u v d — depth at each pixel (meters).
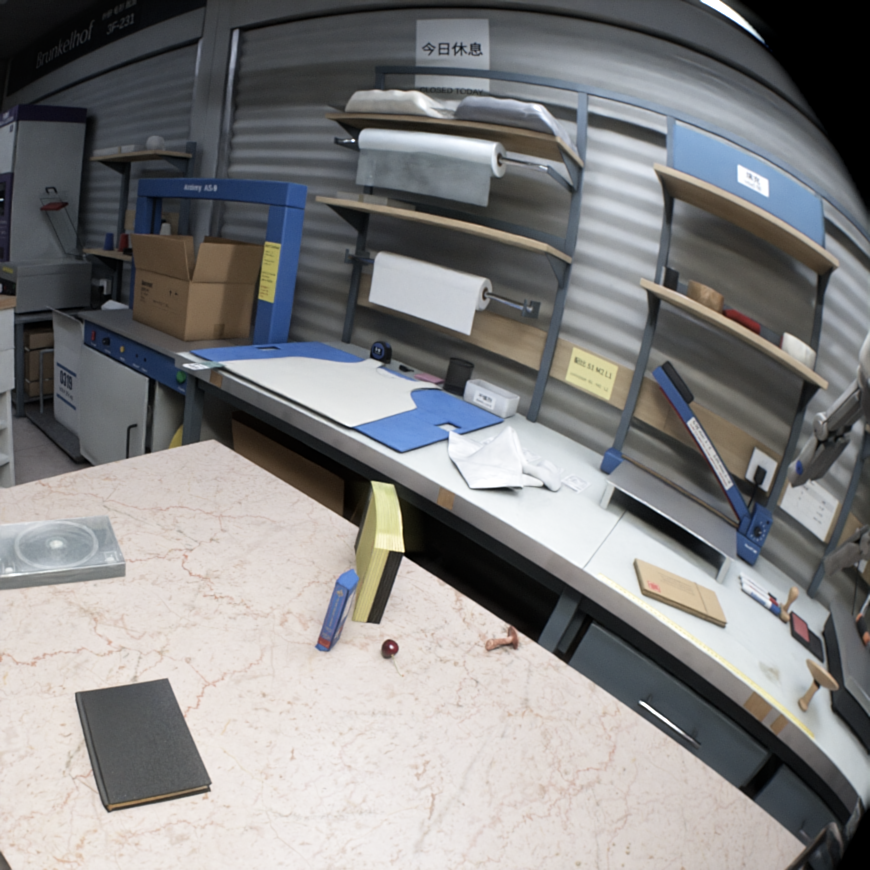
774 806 0.428
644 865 0.392
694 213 0.874
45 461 2.787
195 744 0.562
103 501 1.014
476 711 0.641
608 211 1.104
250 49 1.933
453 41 1.234
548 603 1.615
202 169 2.370
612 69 0.860
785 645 0.582
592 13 0.763
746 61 0.356
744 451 0.904
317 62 1.698
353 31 1.508
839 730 0.346
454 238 1.564
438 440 1.170
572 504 0.990
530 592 1.669
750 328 0.765
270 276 1.740
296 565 0.899
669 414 1.088
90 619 0.743
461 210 1.515
